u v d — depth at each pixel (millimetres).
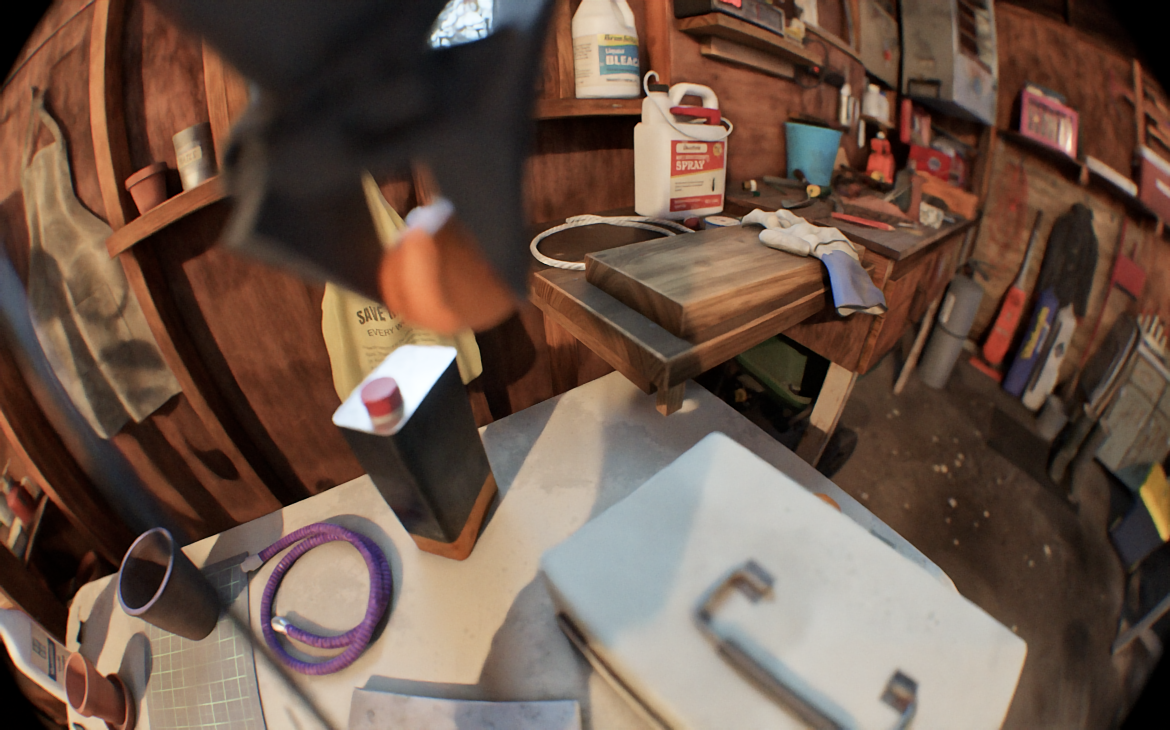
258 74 53
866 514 354
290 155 60
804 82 953
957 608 142
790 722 124
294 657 245
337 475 901
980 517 923
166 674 164
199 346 560
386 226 577
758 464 272
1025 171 1040
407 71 55
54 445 303
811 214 688
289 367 710
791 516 231
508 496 424
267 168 62
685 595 197
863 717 113
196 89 330
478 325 147
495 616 308
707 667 159
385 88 55
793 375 1255
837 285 414
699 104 818
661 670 162
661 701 148
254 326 625
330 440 847
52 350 264
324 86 57
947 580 259
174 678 166
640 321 410
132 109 250
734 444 291
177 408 567
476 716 218
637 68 648
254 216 88
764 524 229
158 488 579
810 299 456
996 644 107
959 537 894
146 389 476
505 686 253
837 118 1134
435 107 63
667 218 745
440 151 65
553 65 616
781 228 504
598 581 209
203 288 523
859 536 208
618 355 419
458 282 129
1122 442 590
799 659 152
